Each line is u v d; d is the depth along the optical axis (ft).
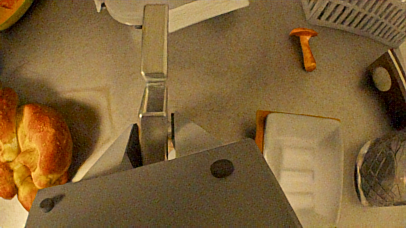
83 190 0.235
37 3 1.052
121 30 1.008
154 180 0.228
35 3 1.053
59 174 0.755
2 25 0.827
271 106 0.956
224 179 0.207
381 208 0.863
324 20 1.031
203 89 0.958
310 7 1.028
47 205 0.211
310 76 1.000
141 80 0.954
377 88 1.016
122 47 0.987
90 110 0.913
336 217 0.701
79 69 0.954
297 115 0.783
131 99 0.933
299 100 0.969
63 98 0.919
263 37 1.034
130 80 0.952
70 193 0.234
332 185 0.750
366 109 0.981
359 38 1.086
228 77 0.976
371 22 0.950
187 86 0.957
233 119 0.934
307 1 1.050
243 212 0.170
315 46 1.043
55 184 0.771
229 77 0.976
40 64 0.952
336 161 0.762
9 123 0.673
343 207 0.865
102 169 0.351
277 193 0.178
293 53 1.024
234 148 0.243
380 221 0.846
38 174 0.699
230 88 0.965
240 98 0.957
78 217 0.198
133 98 0.934
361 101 0.989
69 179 0.841
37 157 0.701
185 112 0.931
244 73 0.984
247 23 1.048
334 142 0.787
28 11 1.038
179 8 0.767
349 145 0.933
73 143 0.877
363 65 1.042
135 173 0.244
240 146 0.244
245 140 0.251
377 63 0.951
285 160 0.832
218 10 0.778
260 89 0.971
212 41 1.014
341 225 0.845
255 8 1.074
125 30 1.009
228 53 1.003
